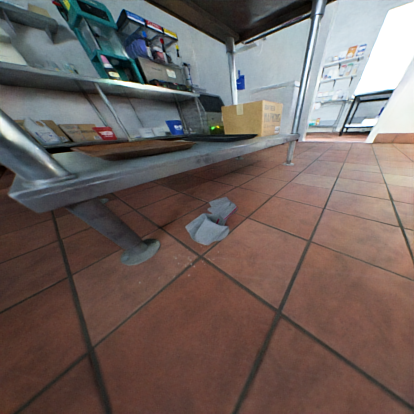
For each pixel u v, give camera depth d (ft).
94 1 4.212
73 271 0.997
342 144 5.952
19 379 0.565
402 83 4.673
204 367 0.573
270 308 0.751
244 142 1.774
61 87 4.688
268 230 1.302
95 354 0.623
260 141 1.803
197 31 7.196
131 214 1.645
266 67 6.501
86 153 0.998
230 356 0.598
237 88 7.531
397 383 0.520
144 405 0.500
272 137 2.286
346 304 0.750
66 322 0.729
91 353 0.626
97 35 4.367
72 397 0.521
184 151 1.288
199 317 0.725
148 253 1.094
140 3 5.753
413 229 1.239
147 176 0.868
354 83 11.393
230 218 1.496
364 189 1.993
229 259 1.036
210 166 3.512
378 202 1.664
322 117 13.913
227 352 0.609
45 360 0.610
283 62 6.062
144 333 0.677
